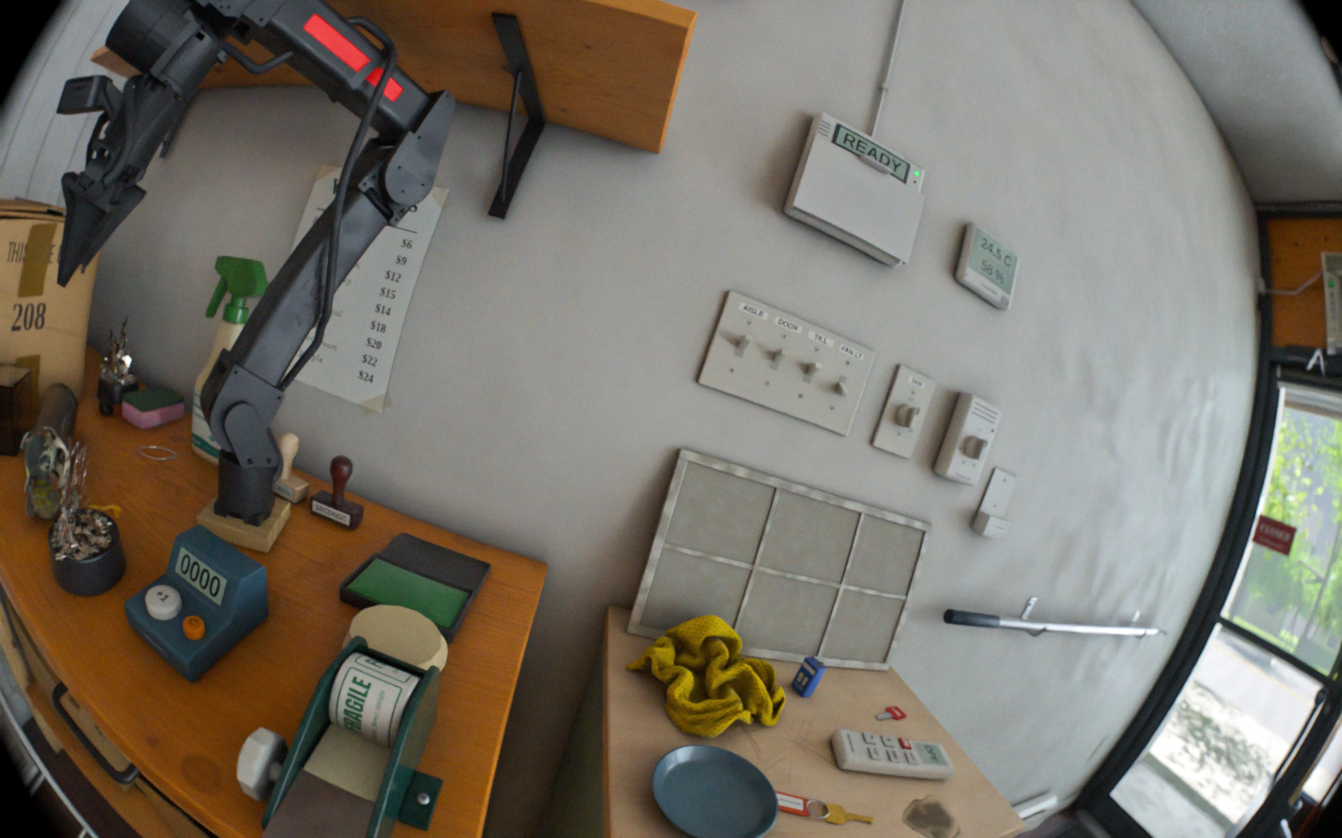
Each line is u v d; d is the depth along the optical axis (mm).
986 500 621
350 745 162
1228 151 670
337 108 404
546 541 539
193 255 394
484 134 449
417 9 238
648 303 511
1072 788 1018
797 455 565
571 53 299
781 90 486
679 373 528
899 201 494
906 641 649
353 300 457
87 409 241
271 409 296
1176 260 644
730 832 253
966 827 273
